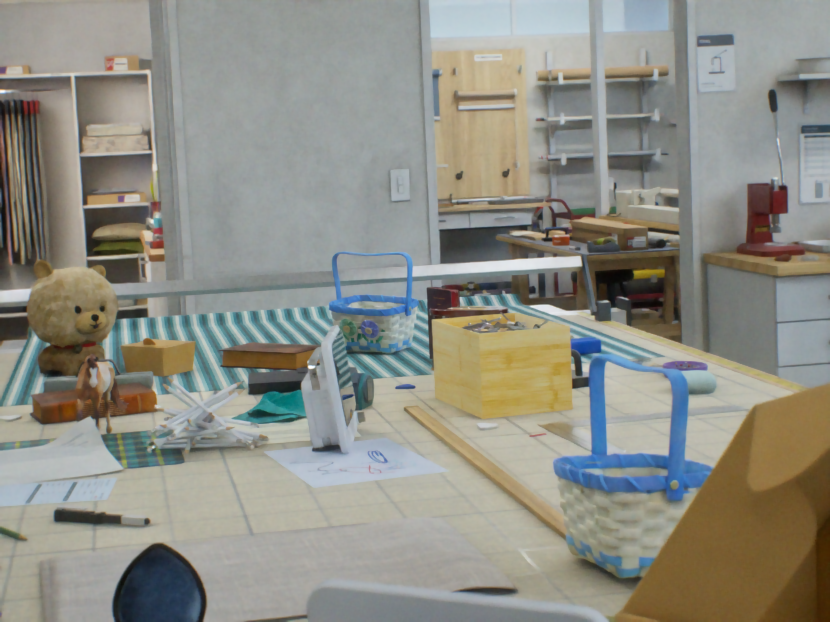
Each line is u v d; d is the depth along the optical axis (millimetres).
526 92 11124
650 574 1253
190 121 5548
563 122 10890
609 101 11250
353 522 2028
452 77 10989
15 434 2774
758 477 1117
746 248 5828
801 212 6038
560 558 1814
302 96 5617
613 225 7762
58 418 2866
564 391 2765
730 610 1199
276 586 1732
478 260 11178
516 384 2734
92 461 2489
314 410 2473
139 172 10642
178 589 1498
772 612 1433
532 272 4056
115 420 2871
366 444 2538
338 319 3594
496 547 1875
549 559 1812
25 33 10413
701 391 2869
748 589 1185
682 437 1659
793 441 1109
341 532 1957
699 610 1221
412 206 5736
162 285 3866
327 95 5634
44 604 1708
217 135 5572
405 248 5747
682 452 1662
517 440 2518
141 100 10597
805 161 6016
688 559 1223
